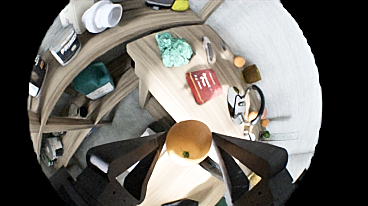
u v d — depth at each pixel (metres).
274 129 0.375
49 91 0.054
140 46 0.171
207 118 0.206
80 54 0.102
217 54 0.278
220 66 0.267
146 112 0.951
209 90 0.217
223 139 0.063
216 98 0.229
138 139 0.061
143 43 0.175
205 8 0.234
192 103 0.196
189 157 0.067
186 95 0.194
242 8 0.145
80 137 0.342
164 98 0.231
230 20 0.239
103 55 0.404
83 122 0.292
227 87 0.261
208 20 0.312
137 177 0.050
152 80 0.195
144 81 0.250
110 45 0.140
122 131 0.820
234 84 0.285
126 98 0.889
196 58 0.227
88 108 0.401
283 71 0.184
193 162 0.068
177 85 0.189
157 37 0.168
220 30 0.318
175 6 0.209
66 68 0.084
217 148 0.073
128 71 0.540
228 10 0.201
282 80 0.212
